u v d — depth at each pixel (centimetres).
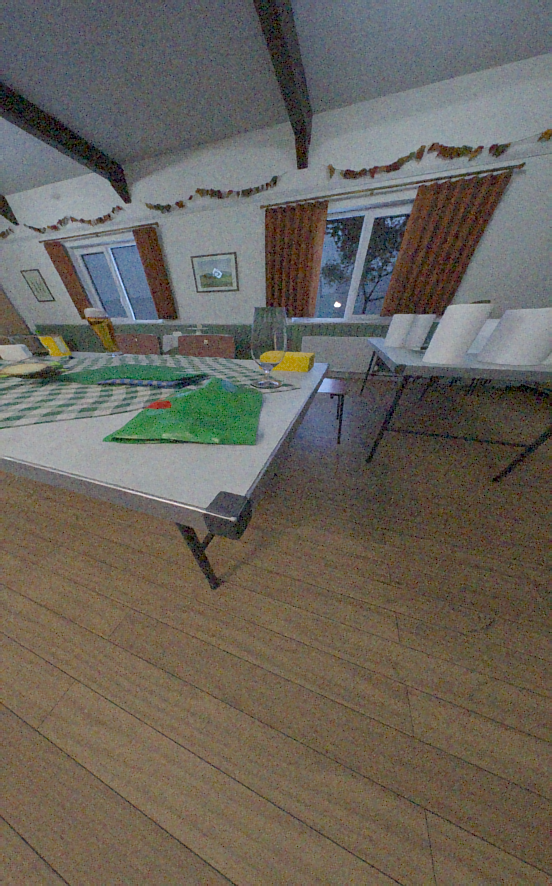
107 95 174.5
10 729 42.1
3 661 50.6
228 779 37.4
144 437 23.6
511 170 177.1
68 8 126.6
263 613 59.0
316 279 256.3
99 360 82.4
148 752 39.8
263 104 181.6
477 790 36.5
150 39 140.3
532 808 35.2
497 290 223.6
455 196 189.8
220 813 34.8
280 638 54.3
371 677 48.3
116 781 37.3
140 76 161.2
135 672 49.0
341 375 324.6
